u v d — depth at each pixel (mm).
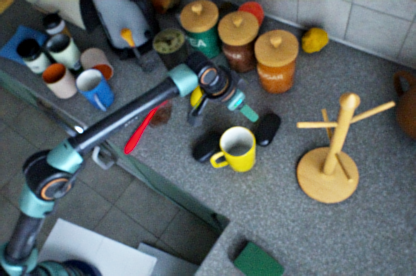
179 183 913
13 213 2000
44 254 1000
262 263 759
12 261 624
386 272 740
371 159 856
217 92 663
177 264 1704
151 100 574
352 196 824
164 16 1206
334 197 815
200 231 1772
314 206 828
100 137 552
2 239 1937
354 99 565
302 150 897
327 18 996
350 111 585
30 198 547
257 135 905
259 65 919
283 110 960
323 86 973
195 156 911
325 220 809
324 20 1008
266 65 893
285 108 961
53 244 1009
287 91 985
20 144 2218
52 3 1242
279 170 883
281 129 934
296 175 870
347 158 852
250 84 1017
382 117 902
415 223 774
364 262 756
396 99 918
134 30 1071
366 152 867
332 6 952
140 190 1932
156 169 942
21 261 631
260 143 900
